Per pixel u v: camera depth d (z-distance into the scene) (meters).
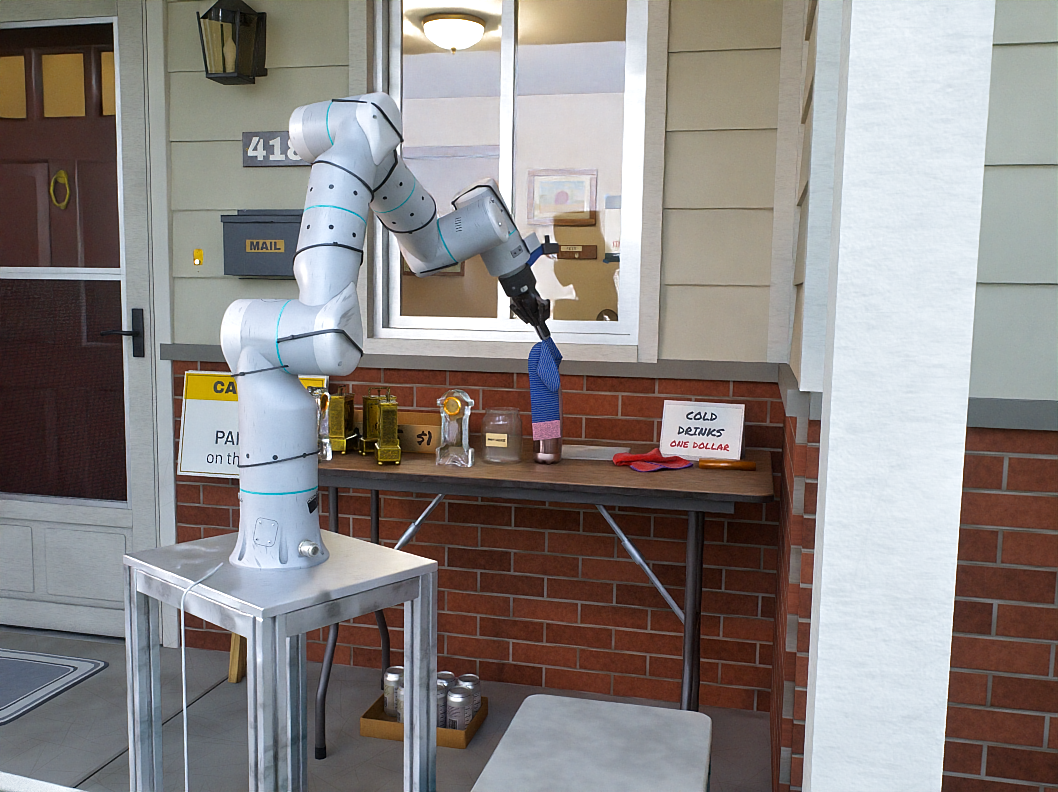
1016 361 1.698
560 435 2.234
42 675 2.826
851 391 0.907
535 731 1.728
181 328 2.964
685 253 2.594
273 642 1.362
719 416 2.374
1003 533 1.724
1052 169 1.659
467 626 2.841
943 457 0.894
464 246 1.951
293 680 1.832
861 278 0.894
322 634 2.954
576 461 2.327
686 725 1.762
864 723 0.936
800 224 2.381
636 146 2.622
